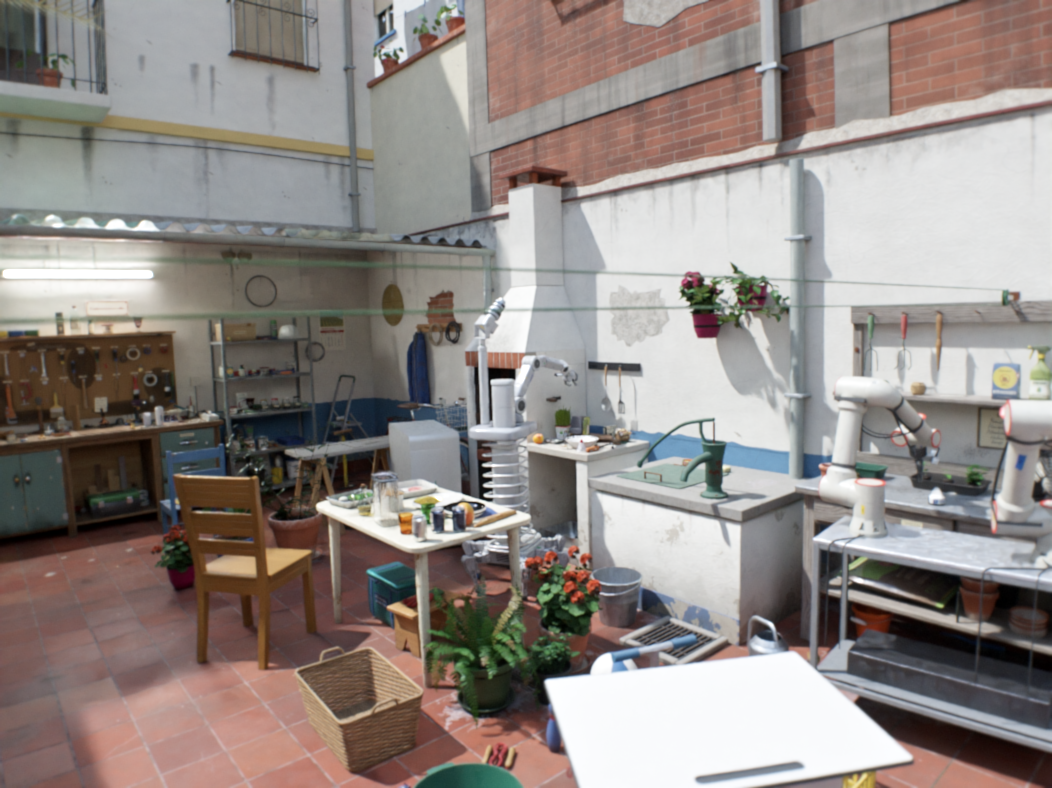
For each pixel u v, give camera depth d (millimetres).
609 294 5090
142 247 6344
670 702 1627
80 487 6083
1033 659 3153
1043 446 2433
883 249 3574
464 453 6704
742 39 4119
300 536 4841
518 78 5720
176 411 6155
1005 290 3032
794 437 3955
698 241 4457
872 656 2659
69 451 6013
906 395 3369
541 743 2709
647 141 4759
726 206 4275
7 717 2902
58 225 4312
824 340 3868
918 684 2540
